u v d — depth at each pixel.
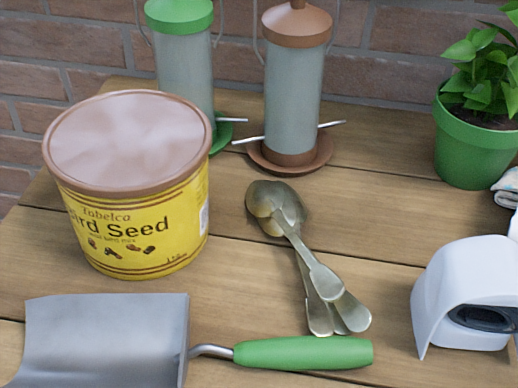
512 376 0.498
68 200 0.510
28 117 0.947
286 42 0.581
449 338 0.502
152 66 0.833
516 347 0.507
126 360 0.497
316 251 0.606
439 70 0.752
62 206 0.640
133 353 0.501
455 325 0.495
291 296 0.556
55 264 0.579
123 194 0.472
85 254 0.573
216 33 0.777
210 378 0.490
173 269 0.568
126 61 0.839
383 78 0.775
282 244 0.609
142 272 0.554
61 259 0.584
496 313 0.496
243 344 0.487
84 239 0.543
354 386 0.488
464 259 0.472
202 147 0.514
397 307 0.549
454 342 0.504
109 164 0.497
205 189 0.553
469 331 0.495
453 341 0.504
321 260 0.590
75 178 0.482
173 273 0.573
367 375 0.495
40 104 0.925
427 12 0.705
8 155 1.016
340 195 0.663
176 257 0.559
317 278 0.519
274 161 0.694
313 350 0.481
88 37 0.821
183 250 0.561
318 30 0.580
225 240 0.608
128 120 0.545
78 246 0.597
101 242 0.528
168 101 0.570
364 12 0.719
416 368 0.501
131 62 0.838
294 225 0.602
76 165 0.495
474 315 0.491
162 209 0.504
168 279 0.568
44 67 0.872
